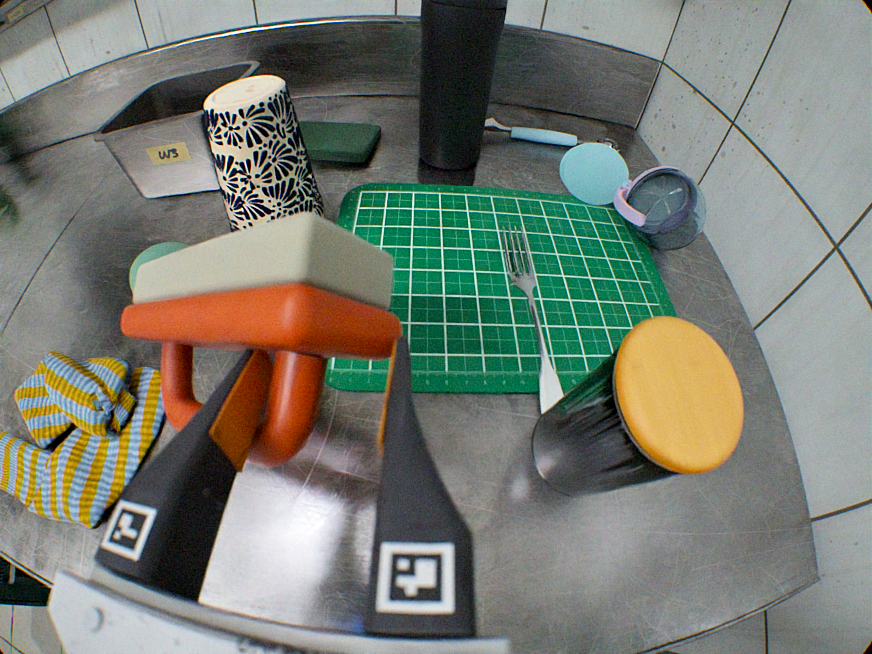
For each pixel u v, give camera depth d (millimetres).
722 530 193
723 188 343
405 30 407
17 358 224
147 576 59
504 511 205
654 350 133
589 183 345
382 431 95
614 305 291
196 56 402
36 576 133
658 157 471
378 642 59
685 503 206
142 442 200
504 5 243
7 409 196
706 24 304
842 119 166
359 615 167
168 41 382
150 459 201
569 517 203
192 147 296
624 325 281
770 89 240
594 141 459
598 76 444
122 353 241
